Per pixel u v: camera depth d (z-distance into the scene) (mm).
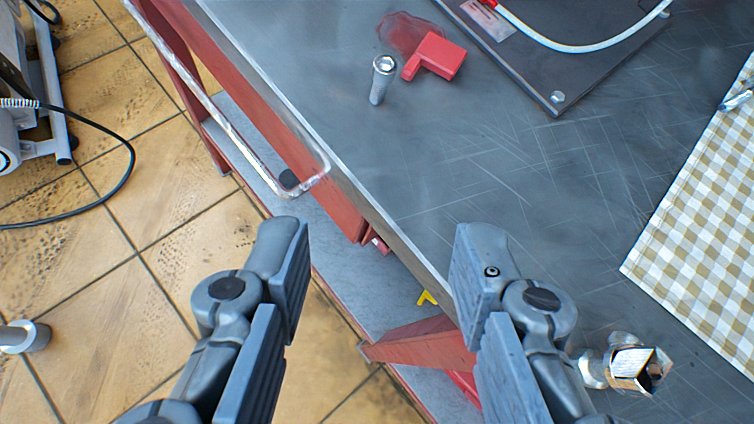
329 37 326
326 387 1044
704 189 321
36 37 1244
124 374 991
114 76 1289
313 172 381
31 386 955
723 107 350
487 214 287
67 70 1275
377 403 1047
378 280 864
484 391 84
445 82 326
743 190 327
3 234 1069
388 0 350
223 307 79
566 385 68
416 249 270
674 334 273
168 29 691
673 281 287
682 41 385
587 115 334
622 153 325
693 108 355
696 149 336
